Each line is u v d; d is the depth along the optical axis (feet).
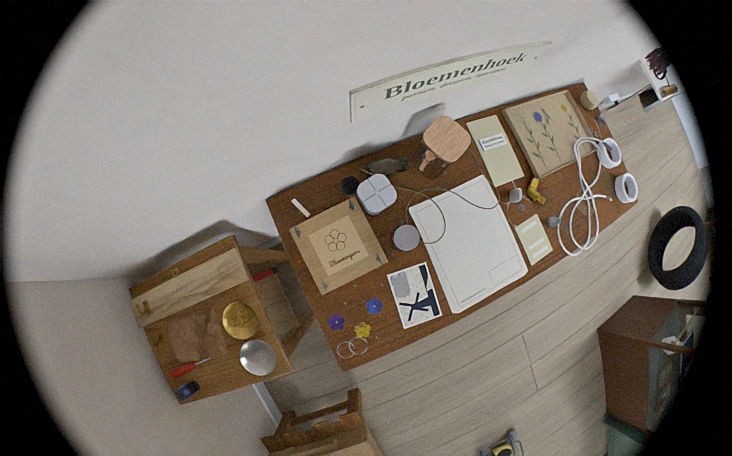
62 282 1.848
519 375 5.261
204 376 2.681
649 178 5.598
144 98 0.884
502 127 2.880
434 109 2.401
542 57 1.945
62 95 0.574
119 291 2.705
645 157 5.638
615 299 5.375
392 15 1.069
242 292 2.747
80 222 1.338
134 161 1.208
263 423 4.438
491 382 5.252
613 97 4.579
